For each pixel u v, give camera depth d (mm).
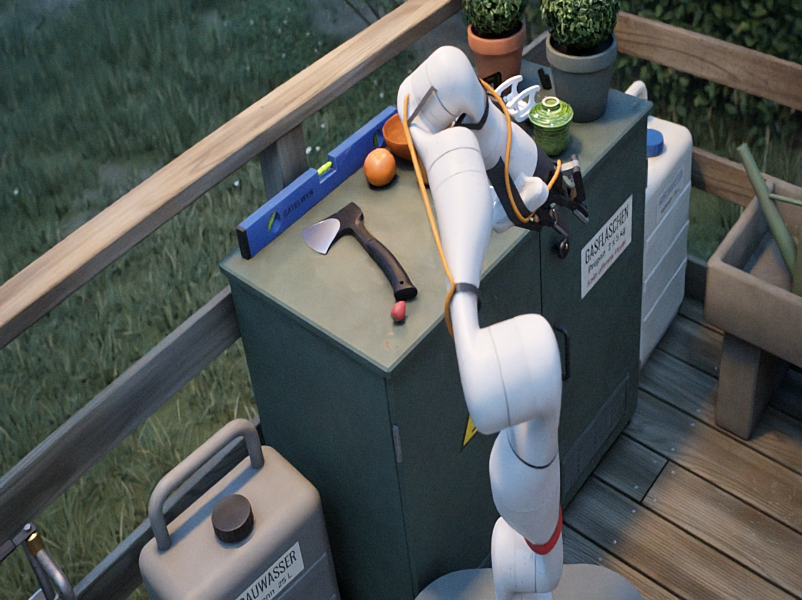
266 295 1617
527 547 1306
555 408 991
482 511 1821
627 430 2336
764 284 1994
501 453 1124
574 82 1829
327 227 1714
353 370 1534
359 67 1829
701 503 2140
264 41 5564
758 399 2218
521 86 2026
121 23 6069
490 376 962
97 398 1604
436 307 1527
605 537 2113
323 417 1684
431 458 1620
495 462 1136
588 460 2156
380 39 1886
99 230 1513
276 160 1752
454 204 1048
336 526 1847
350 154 1834
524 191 1196
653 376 2457
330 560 1737
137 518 3013
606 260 1950
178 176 1601
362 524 1758
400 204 1756
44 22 6676
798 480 2140
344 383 1575
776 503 2104
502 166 1188
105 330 3820
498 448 1134
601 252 1921
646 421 2348
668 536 2088
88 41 6242
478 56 1970
